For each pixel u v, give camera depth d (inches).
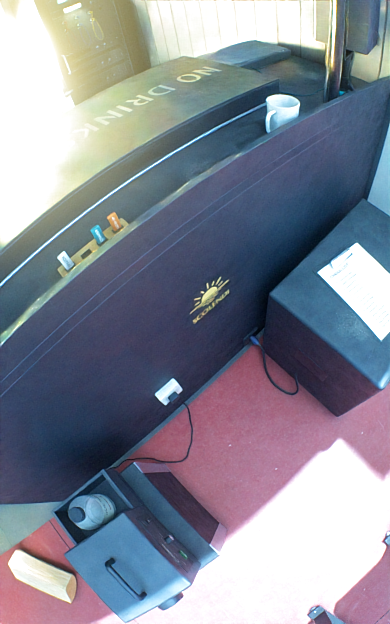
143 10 50.94
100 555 24.34
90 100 32.20
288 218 35.69
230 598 37.34
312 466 46.38
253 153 23.38
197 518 36.72
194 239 25.92
